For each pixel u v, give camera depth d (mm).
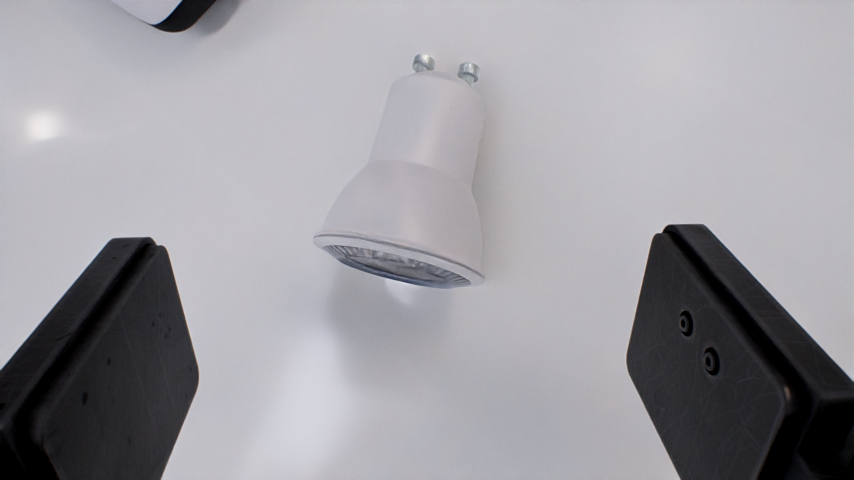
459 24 146
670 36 138
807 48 134
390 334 145
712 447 77
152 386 84
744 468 70
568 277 140
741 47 136
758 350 67
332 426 146
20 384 61
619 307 138
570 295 139
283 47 153
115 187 158
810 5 134
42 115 162
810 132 133
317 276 149
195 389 101
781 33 135
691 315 82
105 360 71
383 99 148
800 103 134
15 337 161
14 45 165
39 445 59
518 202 142
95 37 161
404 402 144
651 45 139
